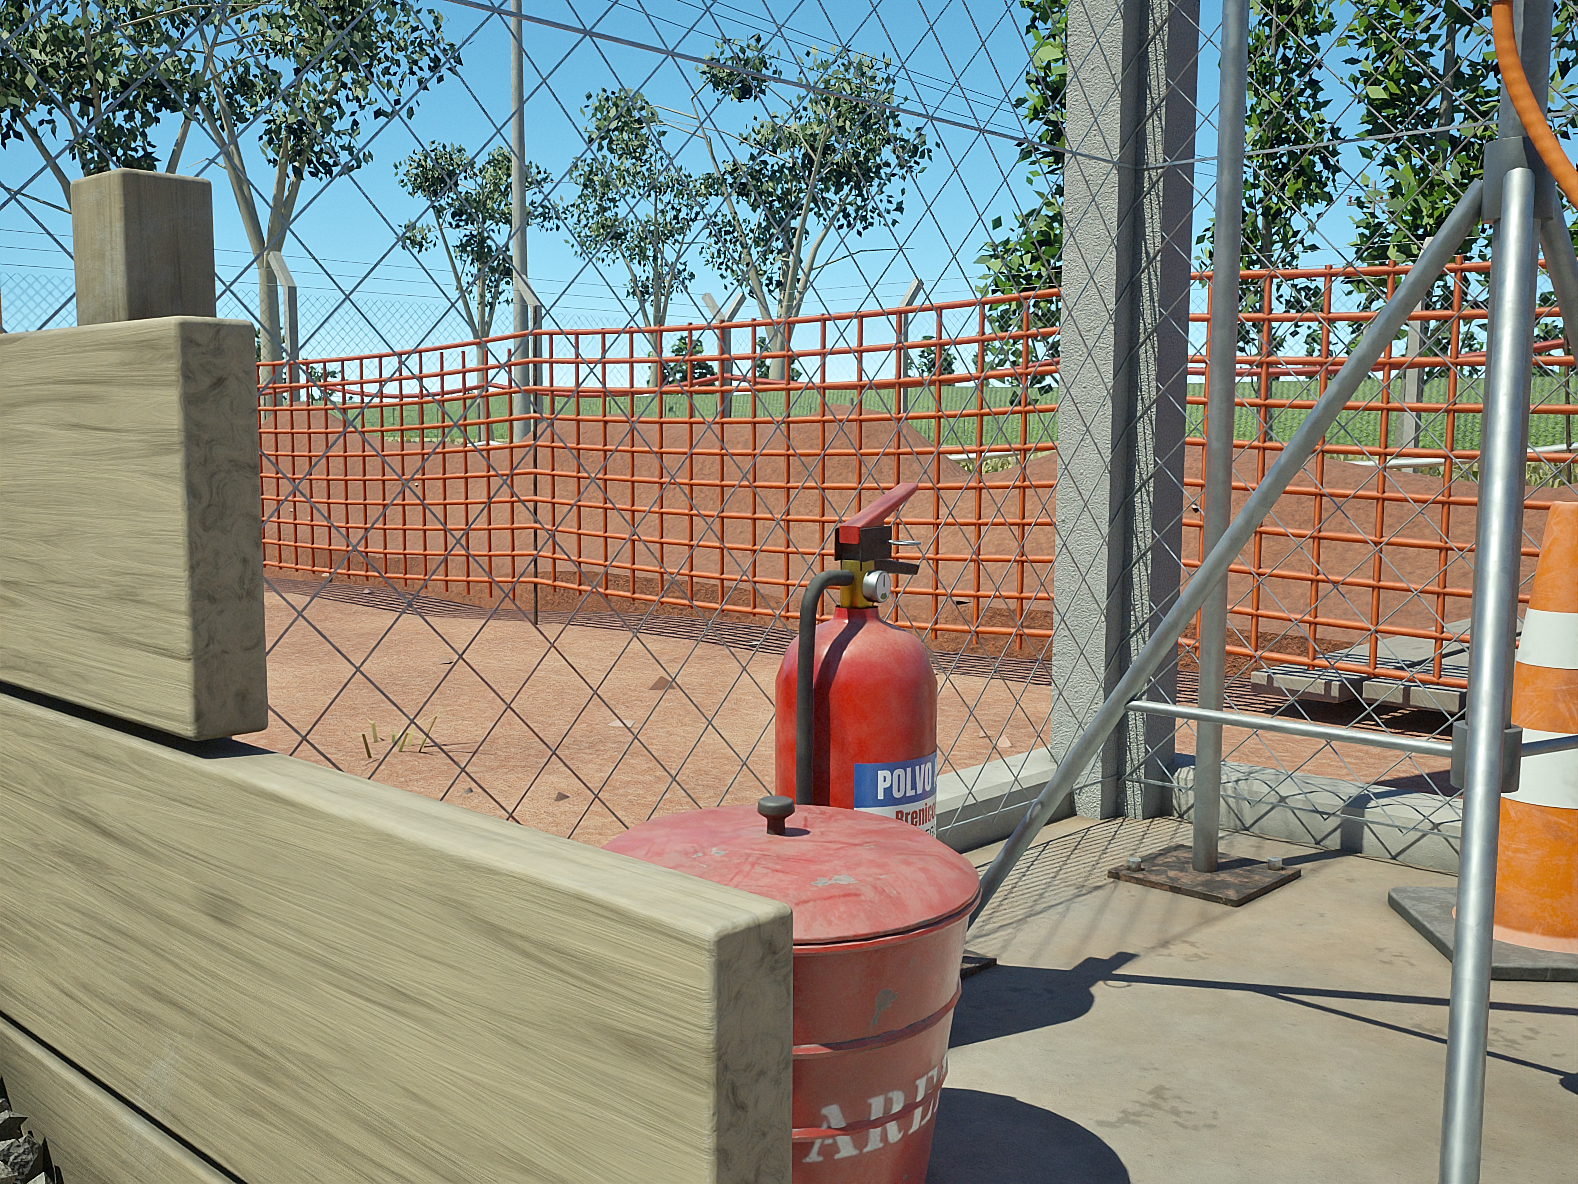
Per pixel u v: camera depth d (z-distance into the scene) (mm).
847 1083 984
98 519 573
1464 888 950
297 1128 504
